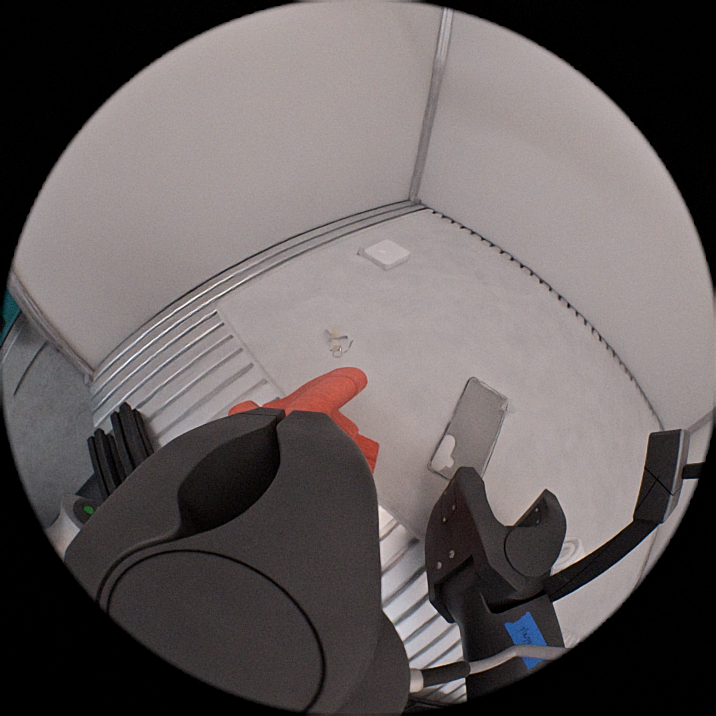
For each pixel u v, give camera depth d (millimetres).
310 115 291
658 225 158
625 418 313
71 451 490
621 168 165
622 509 202
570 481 252
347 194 513
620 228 263
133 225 223
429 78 313
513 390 334
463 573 109
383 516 236
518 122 291
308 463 60
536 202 412
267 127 266
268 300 390
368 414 301
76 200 106
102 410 246
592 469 259
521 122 286
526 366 362
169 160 197
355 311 389
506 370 353
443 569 126
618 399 340
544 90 167
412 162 558
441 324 391
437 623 155
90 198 127
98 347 274
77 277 178
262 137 277
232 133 236
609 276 353
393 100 345
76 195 100
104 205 157
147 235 255
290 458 61
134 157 146
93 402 248
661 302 237
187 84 108
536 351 382
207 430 69
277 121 266
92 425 591
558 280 487
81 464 561
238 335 348
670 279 187
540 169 344
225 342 351
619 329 386
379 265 454
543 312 448
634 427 300
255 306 381
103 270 219
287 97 234
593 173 240
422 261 483
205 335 349
